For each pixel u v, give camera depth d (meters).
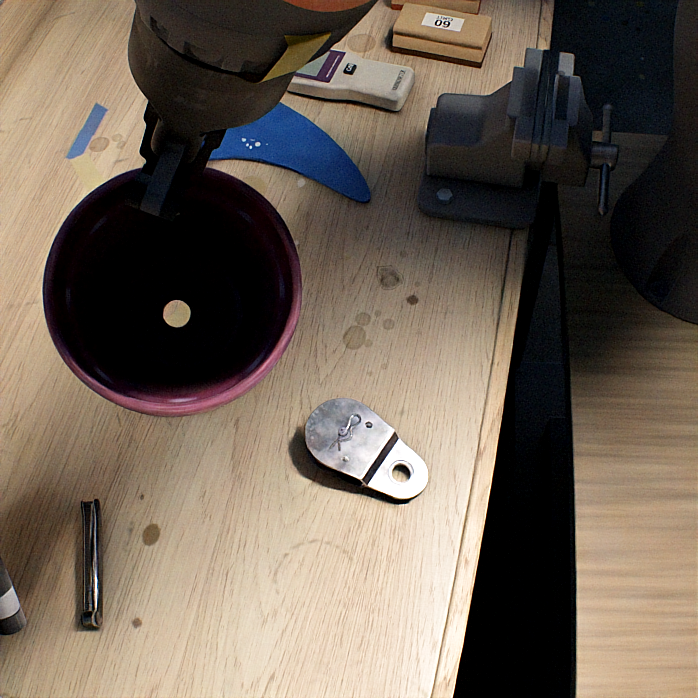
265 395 0.819
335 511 0.756
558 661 1.269
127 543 0.752
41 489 0.783
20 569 0.743
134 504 0.771
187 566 0.738
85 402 0.828
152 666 0.694
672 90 2.205
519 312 1.470
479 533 0.738
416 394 0.809
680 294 0.918
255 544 0.745
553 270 1.932
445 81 1.017
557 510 1.395
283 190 0.945
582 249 0.997
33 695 0.683
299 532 0.748
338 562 0.732
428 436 0.786
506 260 0.879
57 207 0.959
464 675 1.501
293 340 0.847
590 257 0.991
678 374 0.906
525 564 1.452
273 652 0.695
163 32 0.296
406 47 1.034
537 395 1.614
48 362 0.854
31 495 0.781
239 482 0.776
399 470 0.771
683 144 0.810
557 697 1.240
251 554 0.740
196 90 0.328
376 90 0.975
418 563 0.727
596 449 0.870
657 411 0.886
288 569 0.732
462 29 1.010
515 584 1.436
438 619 0.701
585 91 2.216
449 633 0.695
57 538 0.757
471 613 1.560
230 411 0.813
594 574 0.804
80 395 0.832
